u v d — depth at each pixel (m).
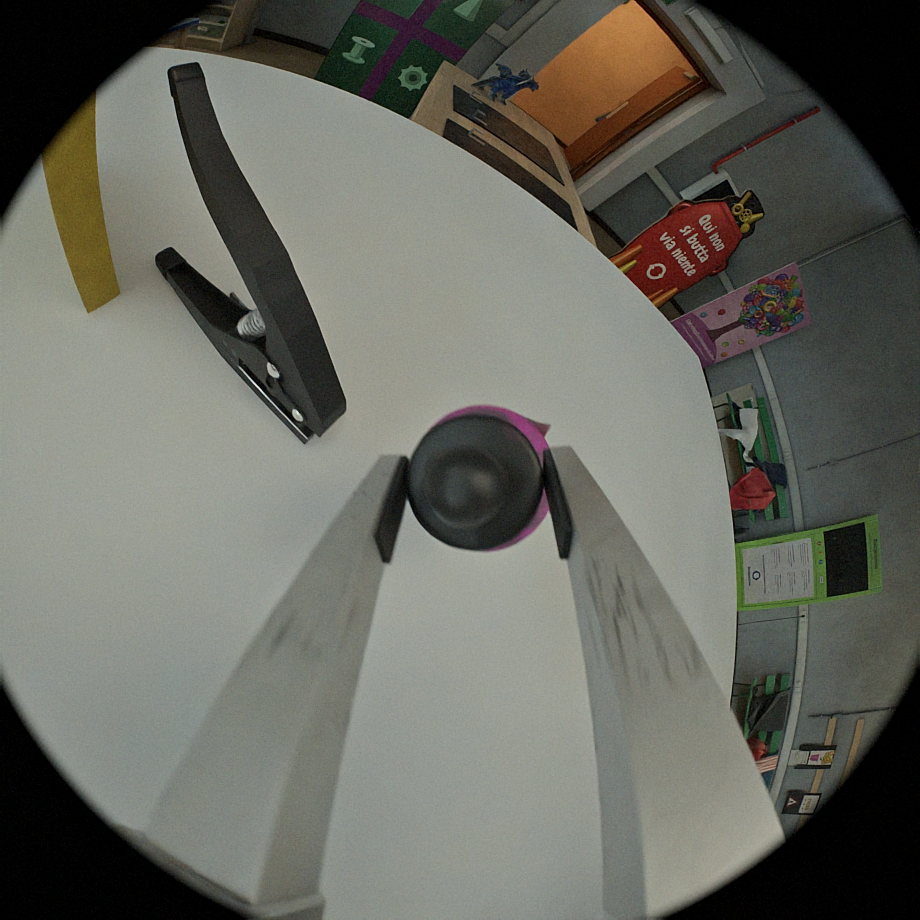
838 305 2.474
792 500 2.880
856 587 1.802
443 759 0.181
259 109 0.217
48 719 0.058
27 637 0.068
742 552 3.038
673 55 2.095
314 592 0.057
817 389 2.783
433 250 0.298
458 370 0.275
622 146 2.500
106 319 0.130
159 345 0.150
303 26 1.281
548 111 3.546
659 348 0.610
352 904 0.098
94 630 0.097
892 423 1.855
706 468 0.622
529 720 0.228
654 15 1.033
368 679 0.175
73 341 0.115
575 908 0.175
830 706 1.661
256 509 0.167
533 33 1.401
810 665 2.109
